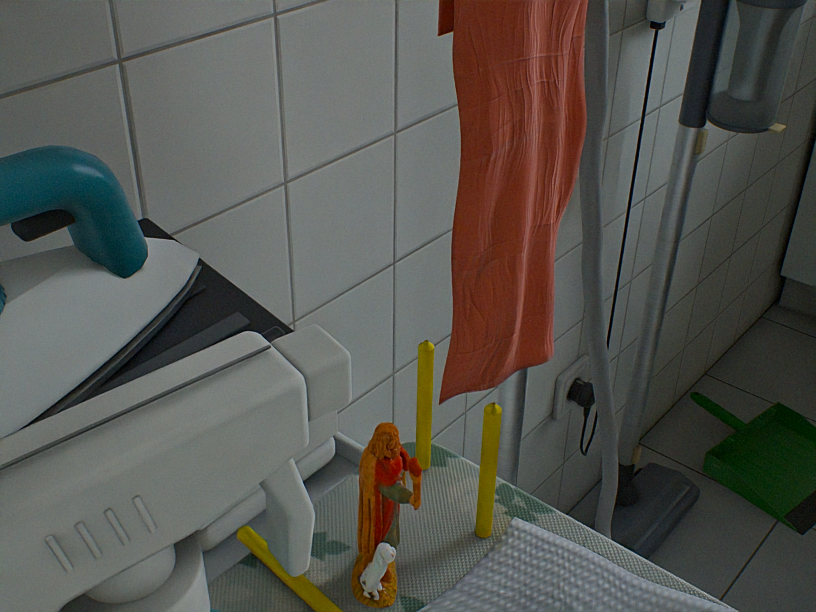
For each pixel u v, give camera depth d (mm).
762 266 2175
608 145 1343
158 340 555
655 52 1350
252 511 563
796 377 2124
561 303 1415
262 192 847
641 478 1788
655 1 1259
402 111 958
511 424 1000
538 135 690
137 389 208
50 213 468
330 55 850
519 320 753
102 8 661
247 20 763
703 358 2082
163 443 196
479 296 720
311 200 902
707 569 1666
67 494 186
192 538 229
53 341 480
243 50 771
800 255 2213
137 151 727
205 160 783
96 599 213
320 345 224
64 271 493
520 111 653
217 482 209
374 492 471
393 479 466
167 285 552
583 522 1754
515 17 610
